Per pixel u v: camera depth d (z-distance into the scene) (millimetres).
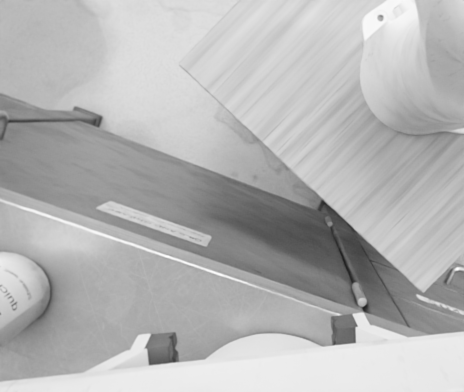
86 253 420
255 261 628
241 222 796
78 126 1047
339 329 211
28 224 410
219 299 440
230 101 590
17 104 1056
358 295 627
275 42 584
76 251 418
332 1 584
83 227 416
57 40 1202
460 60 306
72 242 417
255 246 694
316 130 608
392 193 634
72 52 1210
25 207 408
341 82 602
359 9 589
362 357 167
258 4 575
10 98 1057
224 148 1294
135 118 1254
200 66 579
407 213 641
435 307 759
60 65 1212
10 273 378
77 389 153
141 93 1246
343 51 595
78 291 424
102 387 154
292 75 593
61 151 782
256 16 577
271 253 692
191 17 1228
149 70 1238
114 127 1252
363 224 636
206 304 440
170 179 899
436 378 154
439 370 158
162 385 154
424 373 156
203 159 1292
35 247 414
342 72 600
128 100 1245
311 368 161
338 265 774
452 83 370
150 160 997
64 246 416
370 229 639
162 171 939
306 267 693
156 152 1115
